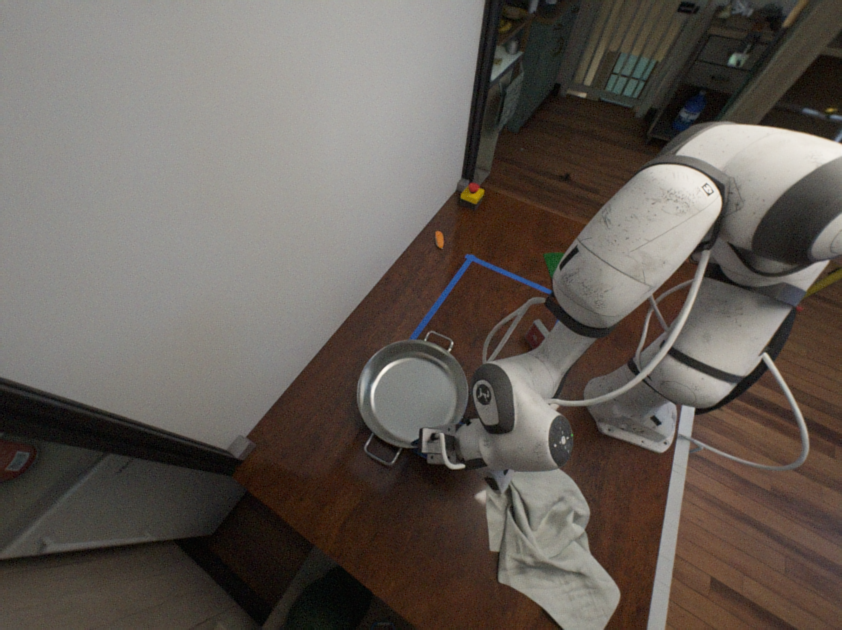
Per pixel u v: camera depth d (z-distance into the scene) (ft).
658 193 1.055
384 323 3.196
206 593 3.682
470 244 3.784
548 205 8.361
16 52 0.871
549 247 3.775
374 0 1.797
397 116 2.455
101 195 1.152
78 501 2.485
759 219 1.023
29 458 2.300
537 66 8.609
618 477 2.494
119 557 3.311
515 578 2.159
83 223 1.144
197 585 3.705
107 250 1.240
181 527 3.747
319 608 2.725
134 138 1.160
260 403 2.582
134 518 3.057
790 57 3.527
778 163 0.991
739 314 1.489
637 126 10.458
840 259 7.482
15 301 1.084
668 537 2.304
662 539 2.297
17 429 1.141
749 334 1.519
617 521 2.341
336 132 1.987
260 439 2.604
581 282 1.240
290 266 2.166
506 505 2.379
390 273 3.535
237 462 2.441
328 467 2.502
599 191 8.687
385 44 2.016
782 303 1.400
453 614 2.063
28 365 1.191
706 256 1.189
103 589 2.846
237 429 2.472
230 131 1.436
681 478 2.506
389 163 2.646
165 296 1.515
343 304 3.035
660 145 9.891
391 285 3.448
